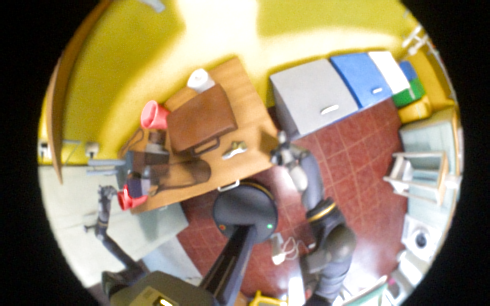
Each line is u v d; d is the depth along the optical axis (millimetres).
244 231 772
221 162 383
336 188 976
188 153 408
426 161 378
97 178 436
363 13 155
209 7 171
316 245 123
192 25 208
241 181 1046
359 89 456
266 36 338
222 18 221
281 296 990
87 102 160
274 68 551
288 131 821
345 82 497
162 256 1386
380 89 395
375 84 428
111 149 482
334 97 488
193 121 352
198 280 1161
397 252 609
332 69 487
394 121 819
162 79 343
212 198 1203
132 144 492
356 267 815
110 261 238
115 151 527
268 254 1071
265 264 1069
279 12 235
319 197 183
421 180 453
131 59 192
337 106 457
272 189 1094
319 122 502
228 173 377
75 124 153
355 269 814
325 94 497
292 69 530
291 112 528
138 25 113
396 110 803
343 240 130
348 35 335
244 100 375
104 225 211
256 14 234
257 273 1079
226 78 391
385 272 596
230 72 389
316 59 541
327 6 187
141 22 111
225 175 379
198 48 299
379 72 413
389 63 378
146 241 622
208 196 1212
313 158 205
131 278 164
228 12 206
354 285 754
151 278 163
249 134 369
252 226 836
